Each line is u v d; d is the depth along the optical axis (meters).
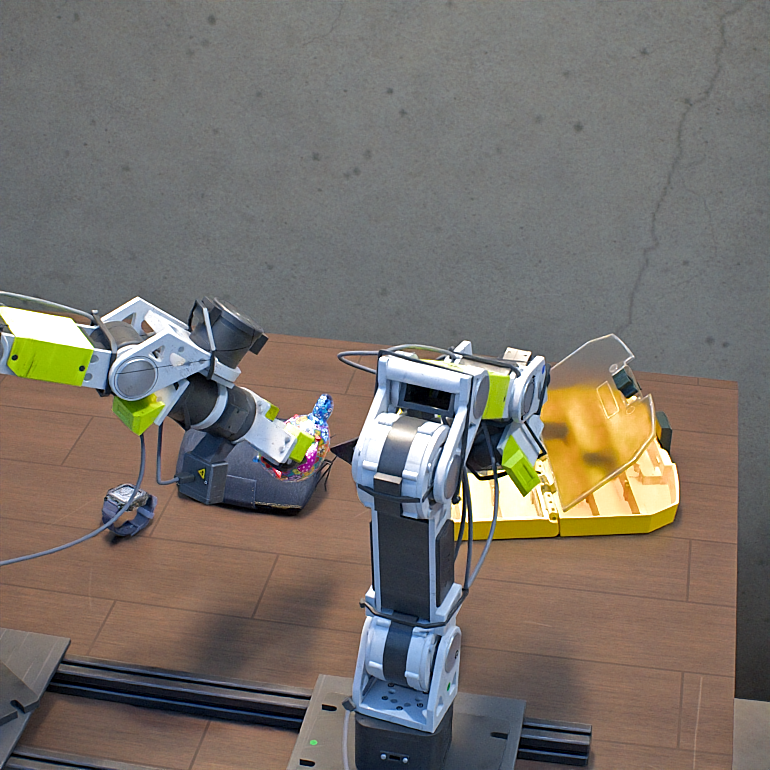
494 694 1.655
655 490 1.981
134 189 2.501
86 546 1.862
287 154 2.425
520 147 2.351
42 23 2.394
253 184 2.460
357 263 2.492
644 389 2.198
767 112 2.254
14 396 2.151
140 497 1.860
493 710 1.579
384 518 1.375
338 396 2.167
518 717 1.570
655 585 1.819
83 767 1.508
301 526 1.907
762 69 2.226
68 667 1.628
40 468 2.001
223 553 1.857
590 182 2.357
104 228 2.544
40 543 1.864
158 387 1.508
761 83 2.236
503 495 1.967
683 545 1.886
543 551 1.873
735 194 2.323
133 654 1.697
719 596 1.802
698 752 1.581
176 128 2.438
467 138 2.360
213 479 1.610
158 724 1.603
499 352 2.520
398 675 1.435
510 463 1.516
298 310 2.550
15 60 2.431
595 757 1.574
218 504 1.943
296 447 1.594
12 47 2.422
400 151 2.390
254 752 1.572
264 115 2.402
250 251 2.516
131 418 1.525
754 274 2.377
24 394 2.156
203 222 2.507
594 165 2.343
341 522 1.916
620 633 1.744
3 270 2.617
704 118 2.277
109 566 1.830
